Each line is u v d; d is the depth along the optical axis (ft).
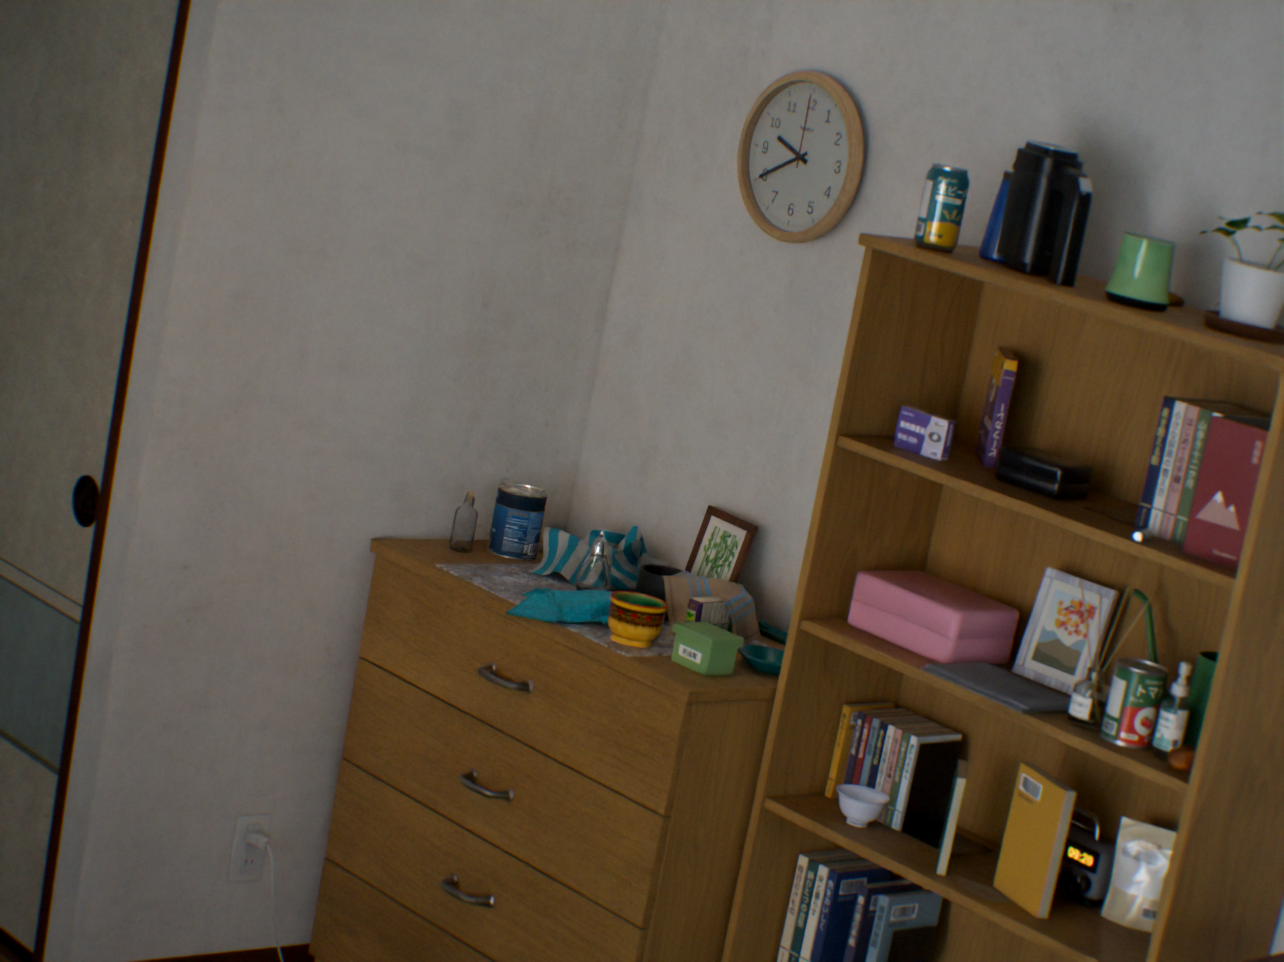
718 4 16.437
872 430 14.598
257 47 14.969
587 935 14.886
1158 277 13.257
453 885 15.668
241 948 16.470
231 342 15.350
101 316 15.630
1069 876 13.984
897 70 15.430
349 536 16.232
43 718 16.020
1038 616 14.268
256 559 15.835
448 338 16.341
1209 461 12.984
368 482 16.224
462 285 16.309
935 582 14.696
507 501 16.382
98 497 15.618
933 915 14.817
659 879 14.589
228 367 15.379
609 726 14.785
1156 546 13.102
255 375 15.512
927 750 14.605
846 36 15.705
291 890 16.612
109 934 15.807
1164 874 13.730
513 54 16.120
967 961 14.891
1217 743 12.795
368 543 16.337
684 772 14.500
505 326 16.600
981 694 13.713
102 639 15.452
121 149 15.516
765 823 14.830
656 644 15.083
